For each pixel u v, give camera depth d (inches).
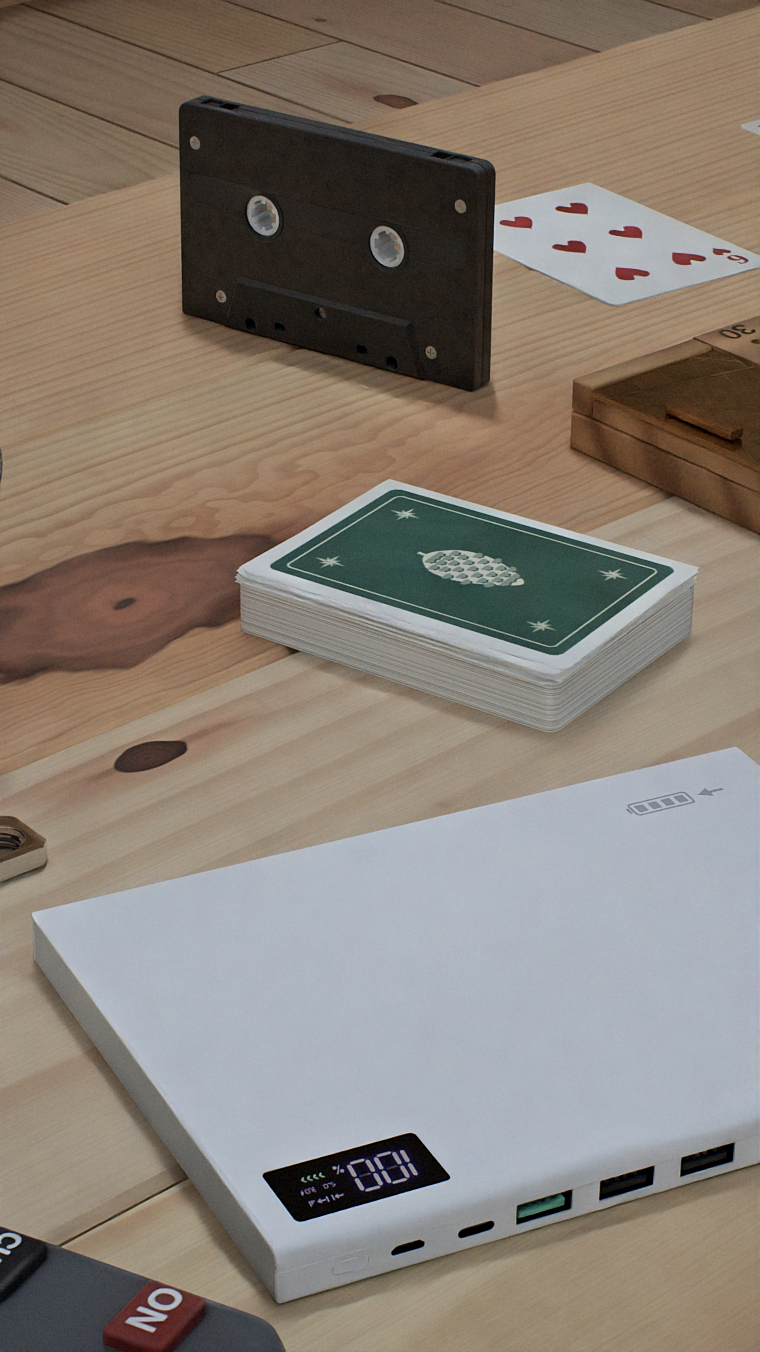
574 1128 22.69
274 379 35.62
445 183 34.45
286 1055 23.44
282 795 27.61
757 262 38.85
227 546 31.89
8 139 95.07
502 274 38.55
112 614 30.57
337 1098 22.97
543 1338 21.37
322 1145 22.48
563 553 30.38
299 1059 23.39
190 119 36.10
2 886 26.27
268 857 25.86
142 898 25.30
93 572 31.35
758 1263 22.08
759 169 41.92
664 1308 21.65
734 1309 21.65
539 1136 22.60
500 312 37.43
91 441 34.09
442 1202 21.96
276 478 33.32
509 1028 23.77
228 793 27.63
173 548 31.84
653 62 45.90
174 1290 20.53
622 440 33.38
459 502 31.34
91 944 24.71
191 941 24.76
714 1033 23.74
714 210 40.54
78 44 103.35
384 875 25.64
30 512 32.54
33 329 36.83
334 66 101.58
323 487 33.13
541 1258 22.11
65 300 37.63
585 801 26.69
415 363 35.53
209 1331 20.36
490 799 27.58
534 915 25.14
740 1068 23.35
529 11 107.05
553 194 40.90
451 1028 23.76
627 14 106.85
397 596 29.54
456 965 24.50
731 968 24.51
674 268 38.64
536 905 25.27
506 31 105.04
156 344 36.47
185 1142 22.73
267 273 36.32
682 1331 21.45
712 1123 22.78
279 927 24.95
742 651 30.03
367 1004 24.03
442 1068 23.31
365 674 29.56
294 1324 21.47
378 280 35.46
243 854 26.75
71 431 34.32
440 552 30.36
